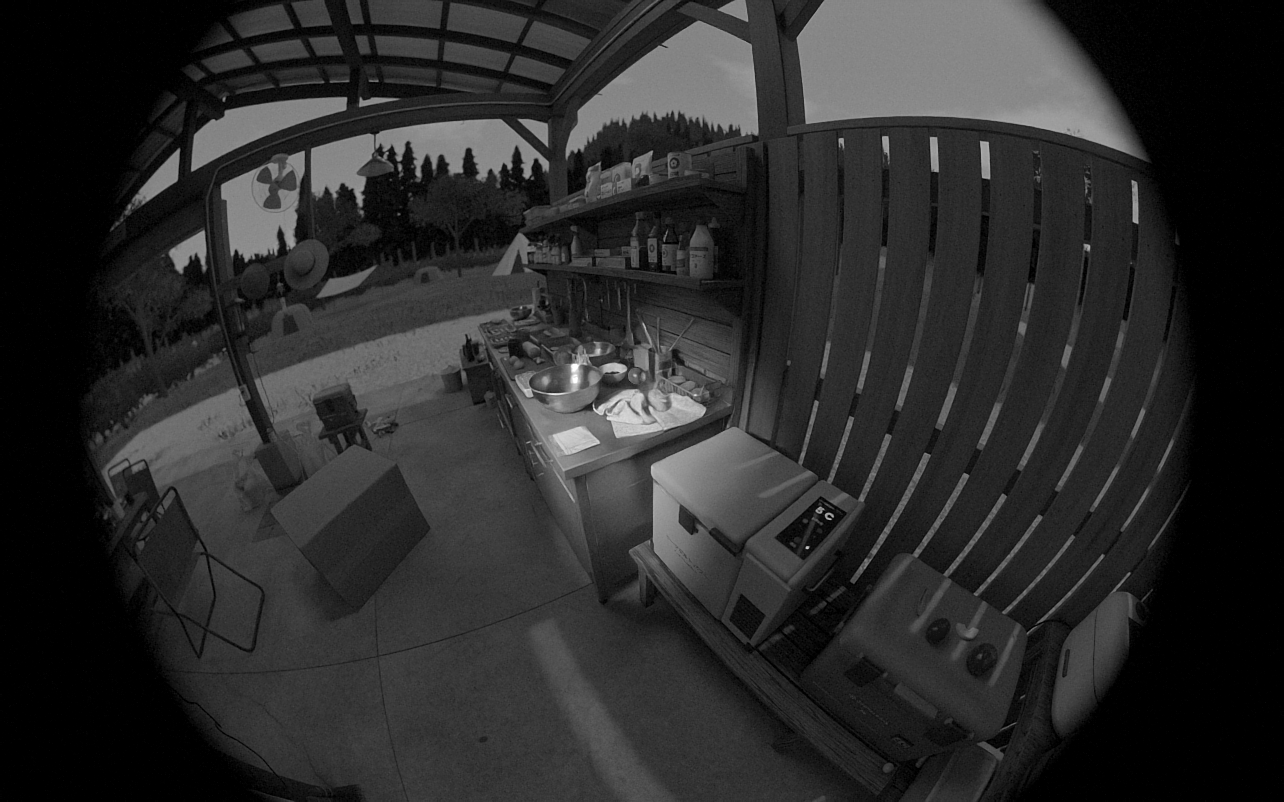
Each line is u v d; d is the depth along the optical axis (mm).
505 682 864
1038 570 301
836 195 660
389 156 30775
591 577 1187
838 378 824
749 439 1002
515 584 1315
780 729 659
